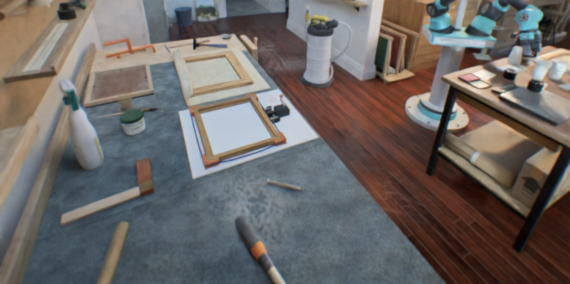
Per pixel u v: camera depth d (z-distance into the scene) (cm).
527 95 147.9
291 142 97.2
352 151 218.0
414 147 225.1
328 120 252.6
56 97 104.1
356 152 217.2
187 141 95.5
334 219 72.5
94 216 70.5
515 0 162.4
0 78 67.4
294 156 92.1
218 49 169.8
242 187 80.3
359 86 311.0
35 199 68.6
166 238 66.3
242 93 125.7
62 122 95.0
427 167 199.1
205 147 90.5
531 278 141.3
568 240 160.1
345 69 348.0
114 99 114.8
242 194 78.1
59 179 80.1
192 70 143.6
